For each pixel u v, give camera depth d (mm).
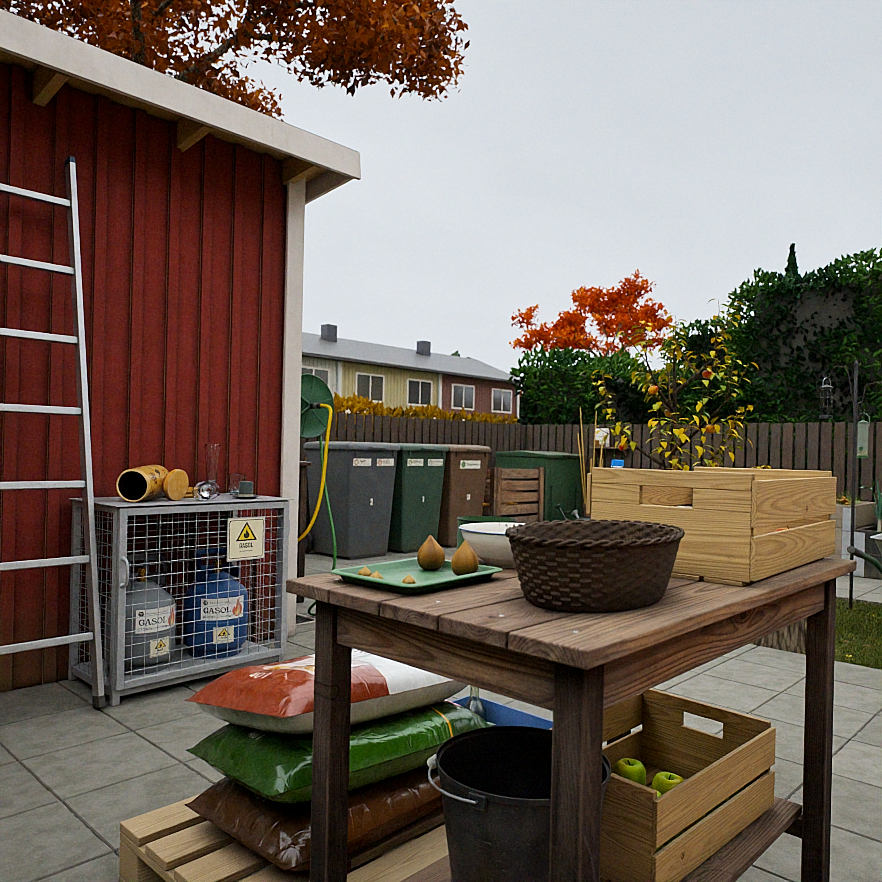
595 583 984
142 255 3220
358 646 1154
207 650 3141
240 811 1512
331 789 1191
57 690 2882
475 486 7517
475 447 7459
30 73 2906
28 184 2907
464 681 1000
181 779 2144
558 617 973
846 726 2686
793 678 3253
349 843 1472
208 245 3446
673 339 5091
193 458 3434
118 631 2709
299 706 1430
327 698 1190
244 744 1529
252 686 1530
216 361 3510
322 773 1196
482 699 2302
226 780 1613
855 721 2739
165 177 3313
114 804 1987
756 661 3511
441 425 8351
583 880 864
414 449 6819
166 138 3313
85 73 2765
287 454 3758
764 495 1239
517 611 1002
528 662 927
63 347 3012
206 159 3432
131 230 3206
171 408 3329
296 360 3788
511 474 7922
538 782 1321
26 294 2909
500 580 1237
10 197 2843
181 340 3381
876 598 5164
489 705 2282
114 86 2842
